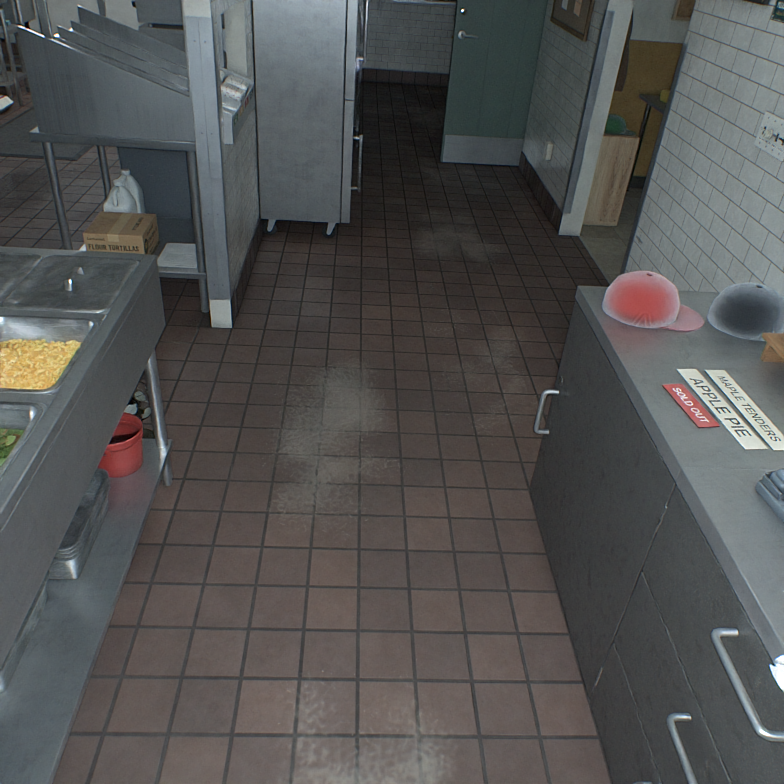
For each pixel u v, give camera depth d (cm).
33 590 133.3
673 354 172.5
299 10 371.6
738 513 126.3
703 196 286.3
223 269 329.9
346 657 199.8
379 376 321.5
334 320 362.0
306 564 226.9
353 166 580.3
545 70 535.4
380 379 319.5
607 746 167.6
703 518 127.1
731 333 183.0
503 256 446.7
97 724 178.8
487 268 429.6
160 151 388.2
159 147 309.3
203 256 342.5
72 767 169.7
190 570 221.6
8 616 123.6
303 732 180.8
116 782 167.6
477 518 249.8
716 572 122.4
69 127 304.3
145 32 383.6
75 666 171.5
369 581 223.0
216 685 189.9
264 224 443.7
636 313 181.8
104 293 185.9
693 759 127.7
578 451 196.5
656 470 147.2
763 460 139.7
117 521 211.6
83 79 293.7
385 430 288.4
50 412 142.8
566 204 472.6
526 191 558.2
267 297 377.8
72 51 287.6
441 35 844.9
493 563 232.9
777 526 124.2
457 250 449.5
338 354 334.8
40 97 297.1
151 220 356.5
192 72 281.3
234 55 358.4
